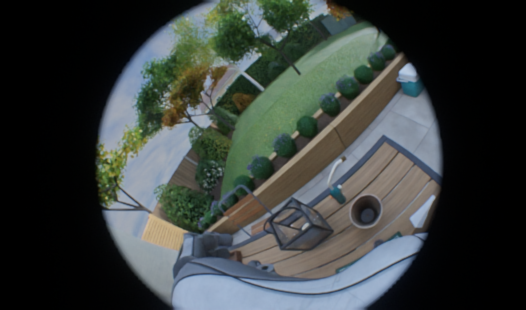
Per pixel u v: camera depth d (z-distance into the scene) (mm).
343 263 293
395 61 696
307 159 1338
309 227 298
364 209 349
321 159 1376
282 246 316
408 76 586
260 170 1486
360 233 318
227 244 105
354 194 420
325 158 1378
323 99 1232
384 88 908
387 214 273
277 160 1697
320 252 385
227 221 1806
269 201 1645
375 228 284
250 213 998
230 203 1779
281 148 1396
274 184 1470
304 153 1303
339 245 350
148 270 78
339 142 1279
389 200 290
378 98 989
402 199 249
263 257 556
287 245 311
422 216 155
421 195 192
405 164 283
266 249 584
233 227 1948
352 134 1243
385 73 807
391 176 320
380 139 418
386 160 362
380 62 817
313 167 1424
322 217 467
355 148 1247
